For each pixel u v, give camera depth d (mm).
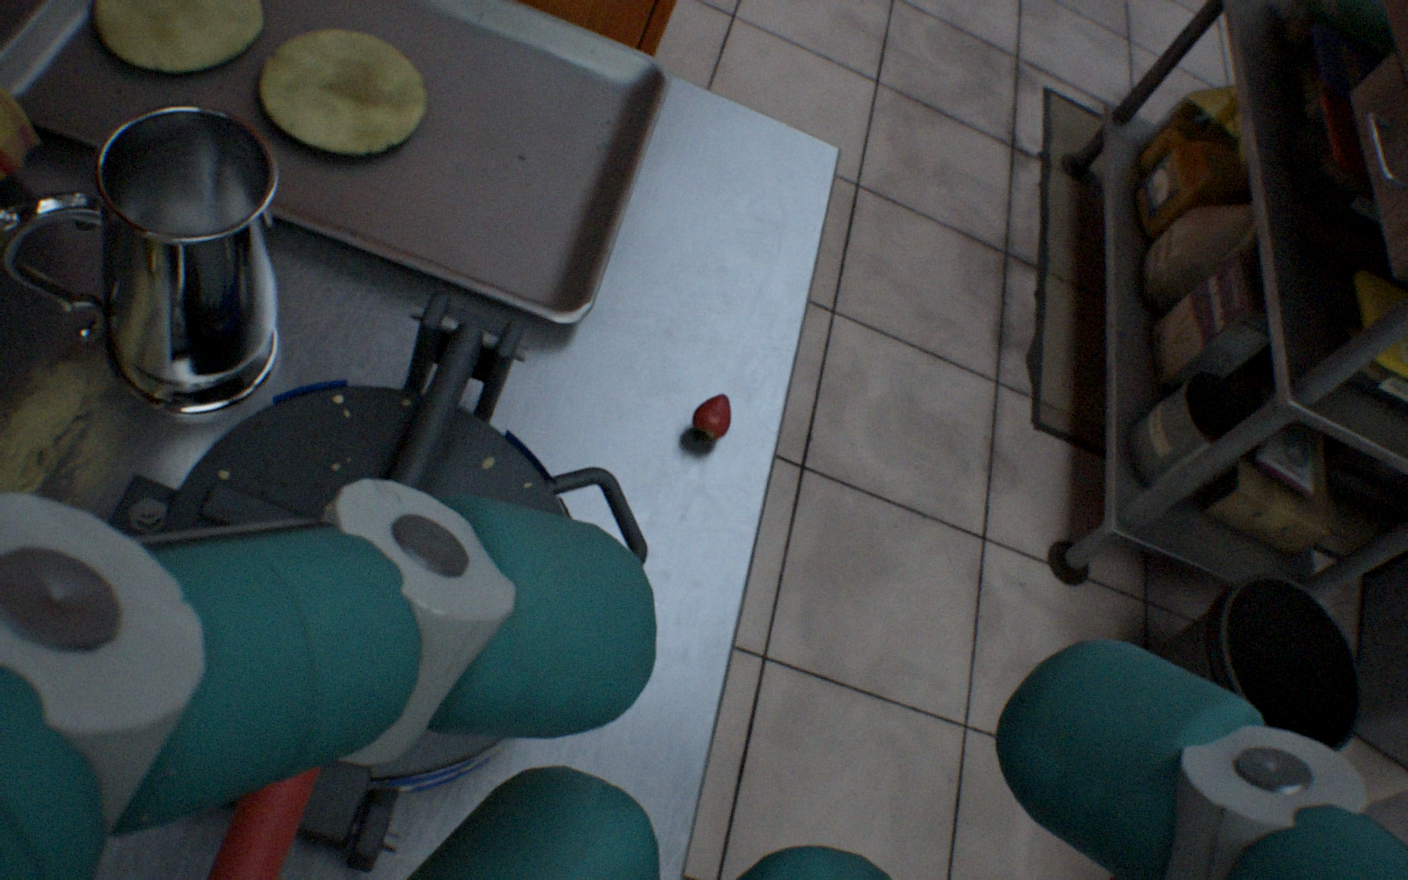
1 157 523
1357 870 79
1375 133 1356
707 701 613
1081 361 2160
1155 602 1929
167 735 57
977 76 2509
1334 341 1536
